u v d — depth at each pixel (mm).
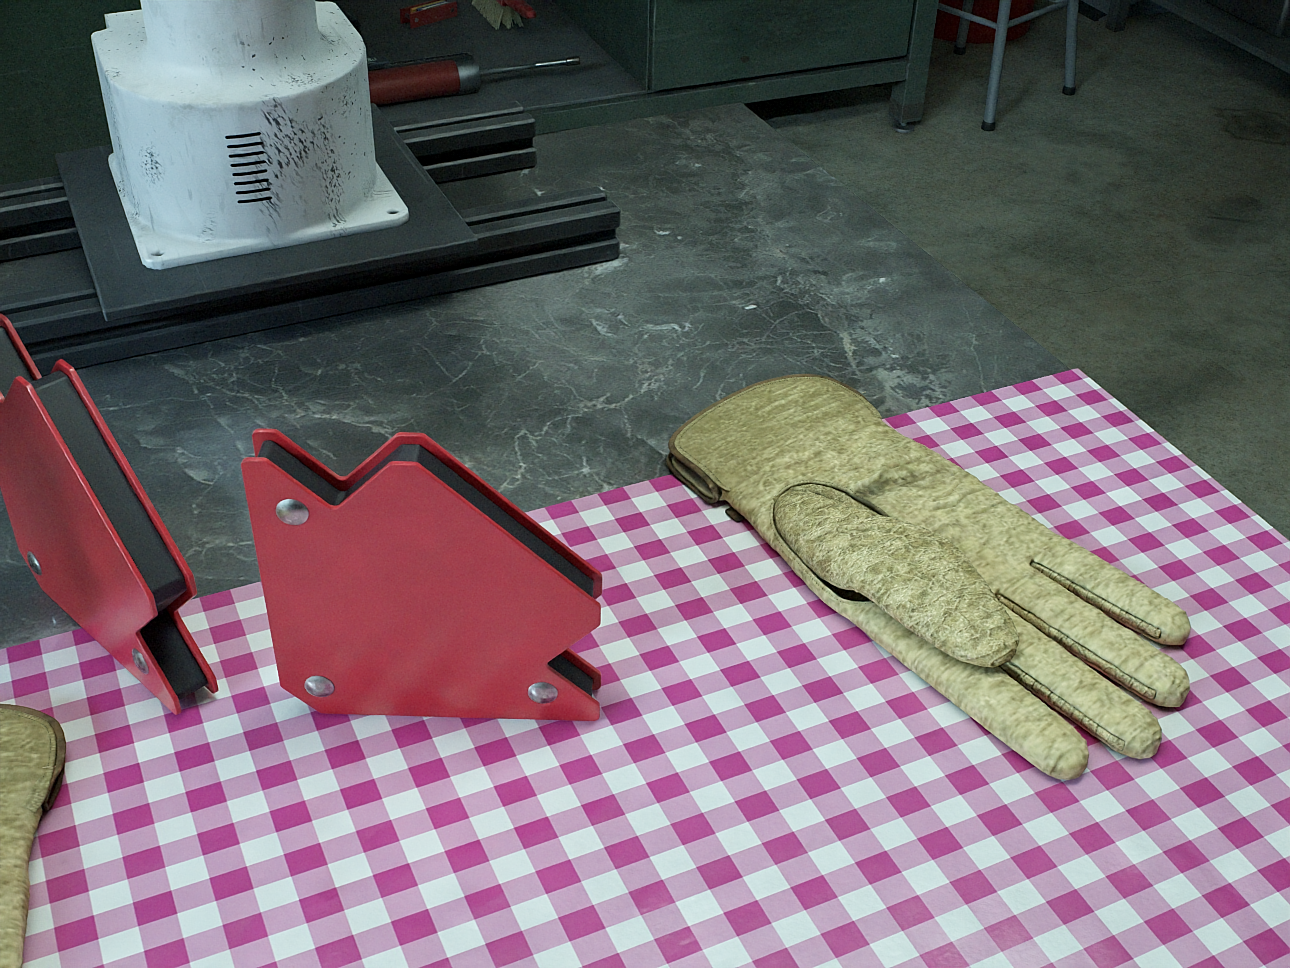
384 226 717
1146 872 465
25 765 473
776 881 459
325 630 485
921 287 761
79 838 464
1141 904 455
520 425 652
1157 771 499
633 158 873
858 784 492
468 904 449
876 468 608
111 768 487
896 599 530
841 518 567
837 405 649
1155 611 548
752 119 924
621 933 442
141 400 660
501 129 835
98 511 471
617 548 586
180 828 468
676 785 489
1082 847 473
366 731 504
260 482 447
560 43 2607
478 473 624
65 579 529
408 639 487
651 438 647
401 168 772
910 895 456
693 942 440
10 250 753
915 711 519
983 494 600
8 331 506
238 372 680
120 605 495
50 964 427
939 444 648
